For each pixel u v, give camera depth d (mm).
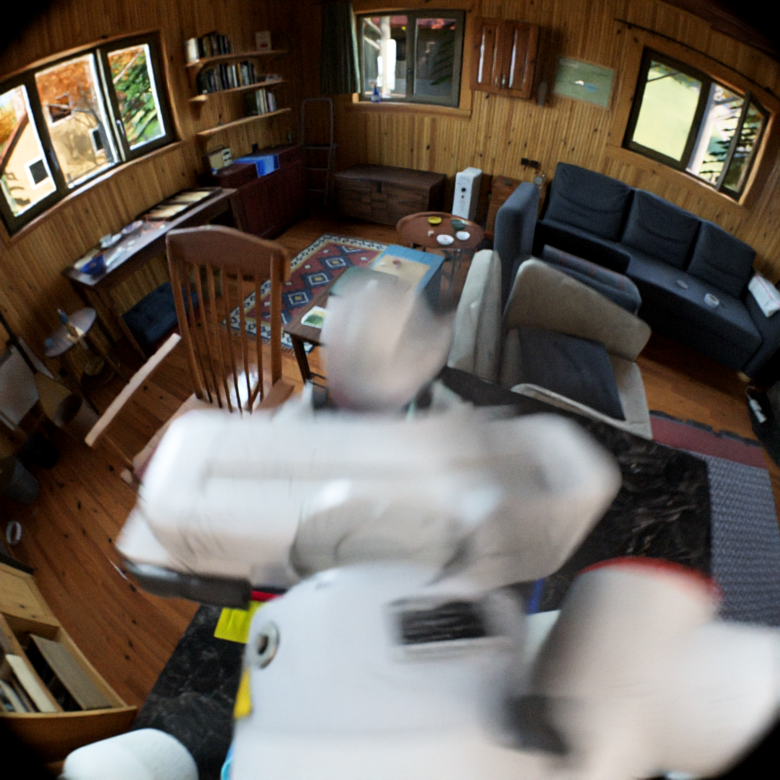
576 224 2310
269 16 1781
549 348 1166
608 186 2046
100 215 1586
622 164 2072
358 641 55
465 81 2119
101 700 643
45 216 1187
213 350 2002
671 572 103
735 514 1233
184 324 1060
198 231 831
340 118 2797
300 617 62
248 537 99
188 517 101
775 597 854
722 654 64
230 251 821
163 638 965
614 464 590
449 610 62
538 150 2347
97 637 888
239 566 101
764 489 1290
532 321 1398
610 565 127
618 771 51
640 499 538
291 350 1995
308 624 60
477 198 2831
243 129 2356
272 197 2622
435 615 61
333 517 105
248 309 2252
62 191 1265
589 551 486
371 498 102
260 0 1585
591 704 78
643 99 1600
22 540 1076
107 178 1475
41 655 645
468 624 61
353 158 3112
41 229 1222
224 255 837
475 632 59
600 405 1036
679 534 482
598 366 1108
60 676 569
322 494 107
